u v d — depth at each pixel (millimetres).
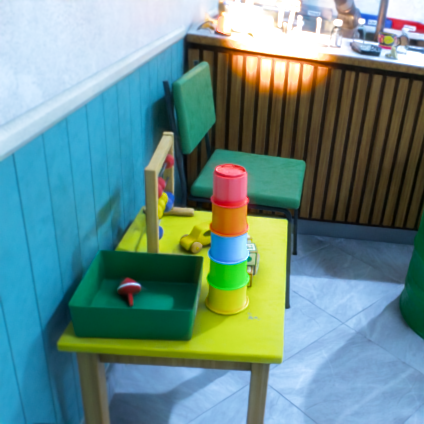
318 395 1668
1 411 882
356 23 2939
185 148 1748
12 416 925
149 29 1612
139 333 1051
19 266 898
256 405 1176
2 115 809
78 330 1028
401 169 2481
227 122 2319
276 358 1079
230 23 2281
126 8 1368
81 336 1037
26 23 856
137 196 1632
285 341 1880
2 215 825
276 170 2063
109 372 1493
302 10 3719
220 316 1167
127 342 1049
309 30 3764
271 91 2267
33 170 914
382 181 2504
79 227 1161
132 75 1455
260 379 1138
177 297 1200
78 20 1065
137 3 1461
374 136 2402
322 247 2549
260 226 1584
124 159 1454
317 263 2405
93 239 1261
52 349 1074
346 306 2132
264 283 1311
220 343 1087
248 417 1193
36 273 965
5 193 827
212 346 1075
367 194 2533
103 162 1280
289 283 2010
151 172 1204
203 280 1283
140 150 1616
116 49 1319
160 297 1190
